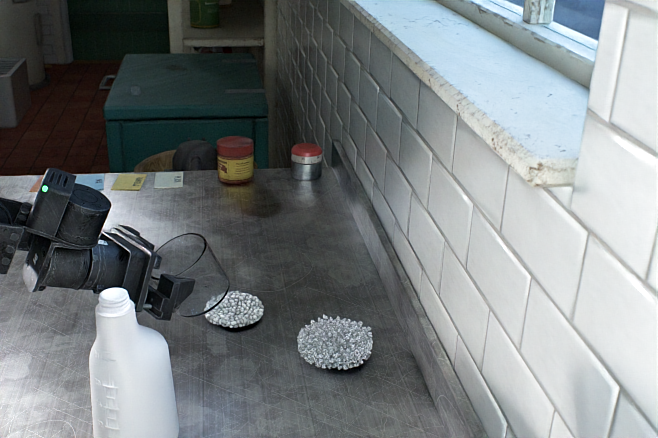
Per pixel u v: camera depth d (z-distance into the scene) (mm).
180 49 2810
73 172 3957
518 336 663
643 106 455
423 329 915
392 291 1066
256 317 1019
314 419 850
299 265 1180
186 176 1506
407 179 1021
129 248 842
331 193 1446
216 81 2397
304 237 1270
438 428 841
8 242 774
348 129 1448
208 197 1413
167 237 1256
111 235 882
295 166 1496
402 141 1040
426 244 941
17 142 4365
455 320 837
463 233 799
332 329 972
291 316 1045
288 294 1099
